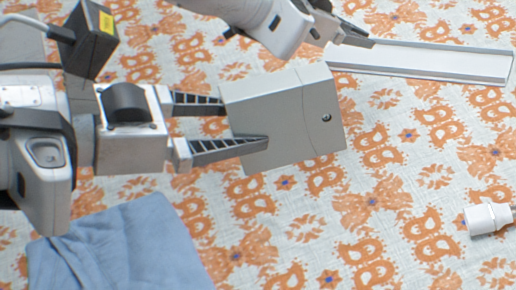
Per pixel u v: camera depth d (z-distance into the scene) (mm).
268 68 1173
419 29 1219
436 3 1265
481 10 1244
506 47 1176
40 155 540
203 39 1232
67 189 542
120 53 1219
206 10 857
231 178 1018
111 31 547
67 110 583
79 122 586
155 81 1166
